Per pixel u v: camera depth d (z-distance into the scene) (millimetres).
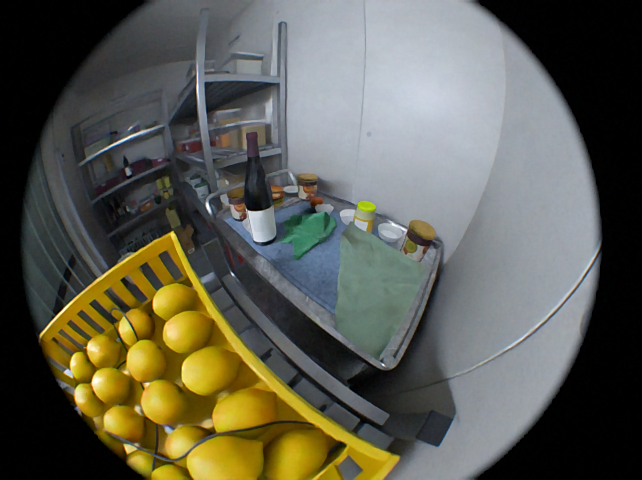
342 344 284
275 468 54
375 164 611
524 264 99
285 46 504
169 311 188
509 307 101
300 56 519
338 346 565
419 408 138
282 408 139
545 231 67
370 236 526
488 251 225
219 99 930
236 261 980
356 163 667
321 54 463
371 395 371
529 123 80
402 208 617
